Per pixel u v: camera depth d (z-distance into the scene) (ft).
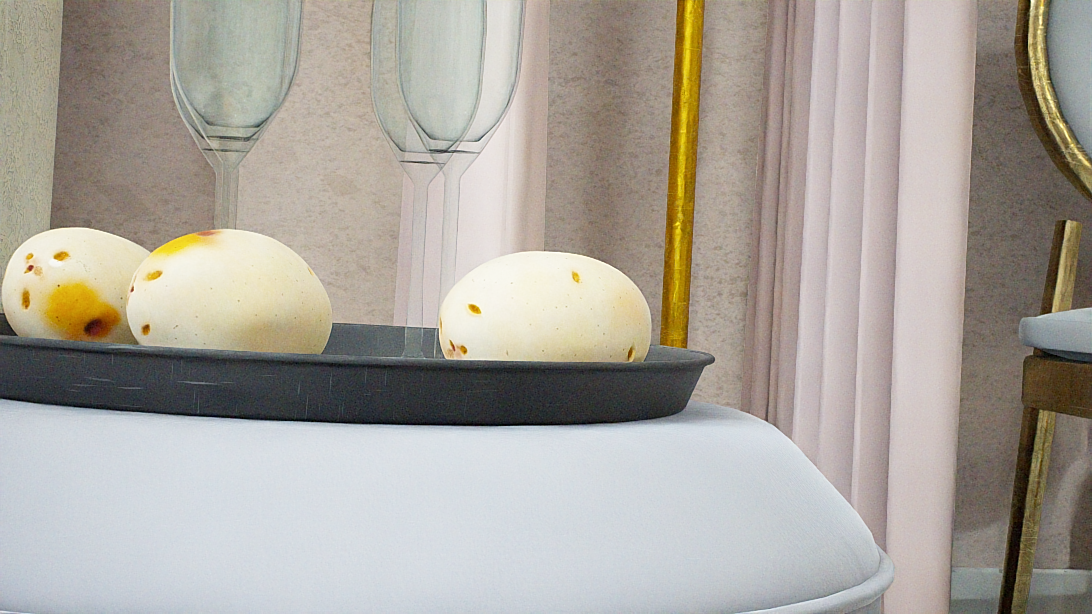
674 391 2.501
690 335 6.500
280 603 1.919
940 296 5.380
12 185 4.544
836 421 5.660
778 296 6.132
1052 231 6.754
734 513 2.238
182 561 1.939
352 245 6.263
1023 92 6.067
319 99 6.228
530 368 2.237
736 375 6.537
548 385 2.276
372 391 2.183
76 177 6.082
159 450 2.045
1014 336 6.736
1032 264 6.742
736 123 6.512
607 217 6.431
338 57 6.237
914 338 5.384
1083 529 6.809
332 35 6.231
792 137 6.021
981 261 6.703
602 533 2.085
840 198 5.644
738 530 2.215
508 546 2.020
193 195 6.157
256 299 2.408
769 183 6.163
